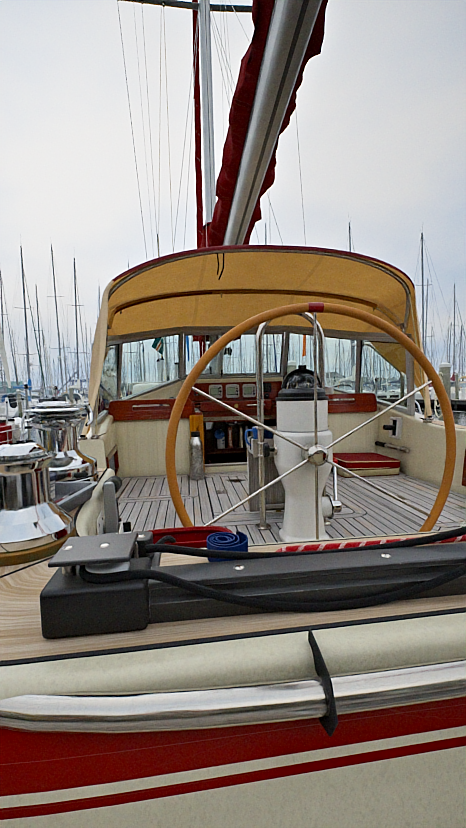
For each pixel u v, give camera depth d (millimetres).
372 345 2678
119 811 269
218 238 2979
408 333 2226
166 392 3015
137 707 265
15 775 267
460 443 1861
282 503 1596
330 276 2201
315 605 353
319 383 1309
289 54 1285
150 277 2022
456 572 367
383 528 1409
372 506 1677
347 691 275
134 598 327
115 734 277
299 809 283
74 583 332
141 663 295
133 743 277
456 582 375
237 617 350
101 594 324
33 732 266
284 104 1501
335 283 2287
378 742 298
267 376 3208
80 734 274
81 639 324
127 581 333
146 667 292
